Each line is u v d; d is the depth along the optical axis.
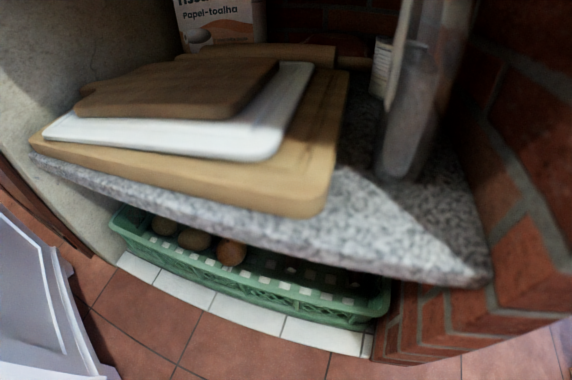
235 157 0.168
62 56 0.270
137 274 0.456
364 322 0.357
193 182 0.166
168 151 0.181
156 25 0.443
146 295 0.527
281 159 0.172
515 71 0.123
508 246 0.116
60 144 0.213
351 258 0.147
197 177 0.162
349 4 0.440
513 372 0.334
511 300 0.101
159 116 0.209
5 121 0.211
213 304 0.419
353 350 0.351
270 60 0.289
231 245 0.451
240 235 0.169
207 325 0.483
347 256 0.147
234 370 0.411
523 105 0.116
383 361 0.315
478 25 0.174
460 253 0.135
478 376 0.349
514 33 0.119
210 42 0.471
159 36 0.464
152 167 0.172
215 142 0.174
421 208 0.166
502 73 0.140
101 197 0.417
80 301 0.489
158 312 0.497
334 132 0.199
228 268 0.478
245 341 0.460
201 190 0.170
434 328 0.181
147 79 0.270
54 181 0.308
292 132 0.200
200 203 0.176
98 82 0.305
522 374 0.325
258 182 0.155
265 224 0.161
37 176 0.275
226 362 0.423
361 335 0.369
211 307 0.414
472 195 0.176
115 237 0.466
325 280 0.455
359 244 0.147
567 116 0.078
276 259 0.488
